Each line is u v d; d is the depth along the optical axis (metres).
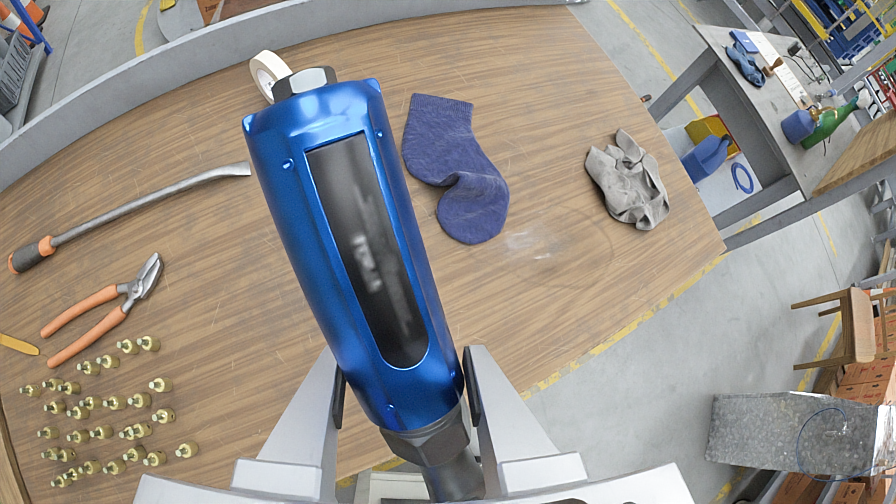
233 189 0.409
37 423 0.238
